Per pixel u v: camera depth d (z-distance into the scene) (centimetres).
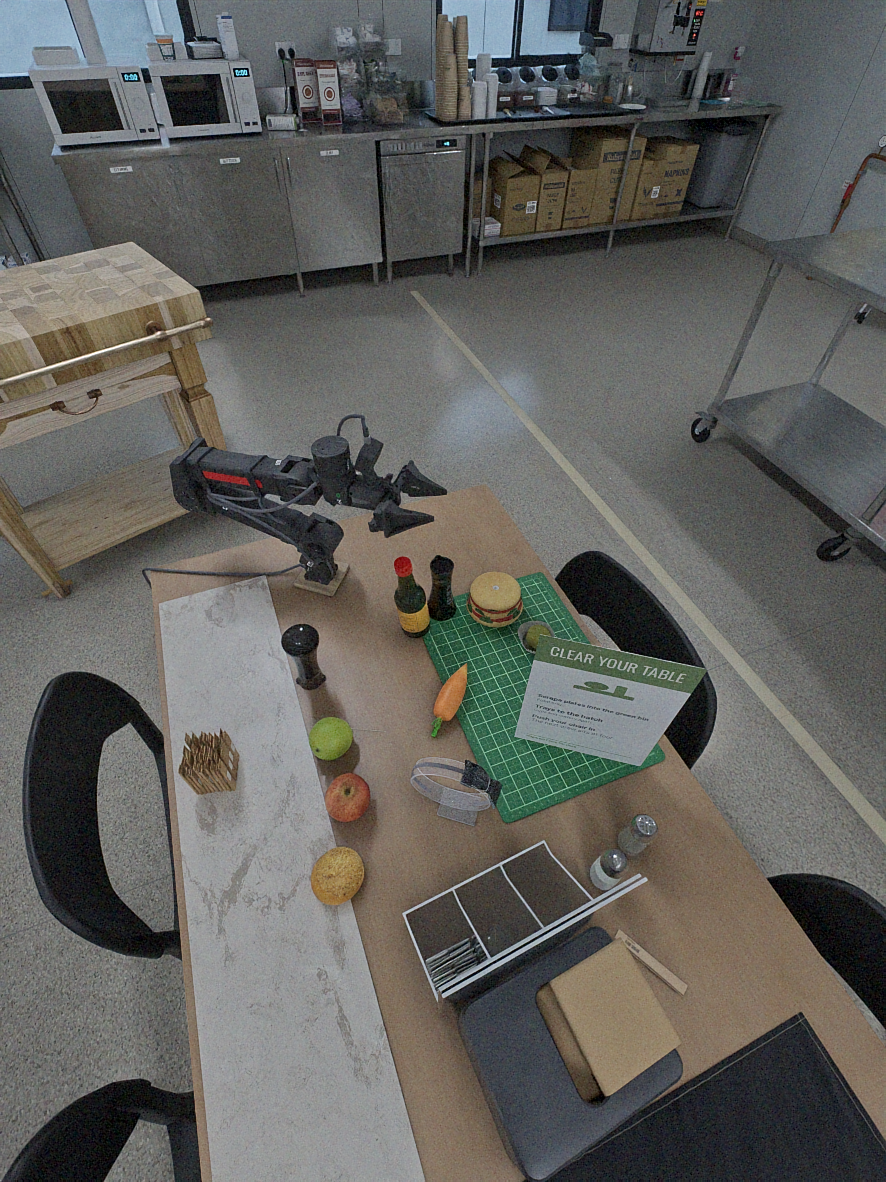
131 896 142.7
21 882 144.4
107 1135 68.6
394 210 360.9
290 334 349.4
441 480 255.8
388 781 89.2
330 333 351.0
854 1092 65.3
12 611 202.8
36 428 167.1
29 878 145.1
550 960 61.2
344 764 91.0
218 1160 60.8
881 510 212.8
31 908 140.6
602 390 310.0
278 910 76.9
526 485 254.2
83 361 154.7
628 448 274.2
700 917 77.2
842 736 174.7
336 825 84.6
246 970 72.3
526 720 89.2
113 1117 69.7
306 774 89.6
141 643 194.3
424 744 93.4
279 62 333.5
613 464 265.5
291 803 86.5
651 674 72.2
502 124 348.1
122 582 212.7
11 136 314.0
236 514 107.0
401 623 105.1
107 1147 68.5
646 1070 55.2
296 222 347.5
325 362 326.5
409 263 430.4
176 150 300.1
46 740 89.2
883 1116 63.9
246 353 332.5
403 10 337.2
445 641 107.0
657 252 454.0
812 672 190.2
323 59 339.8
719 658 193.5
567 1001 58.7
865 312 362.0
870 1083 65.8
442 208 370.7
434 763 79.4
